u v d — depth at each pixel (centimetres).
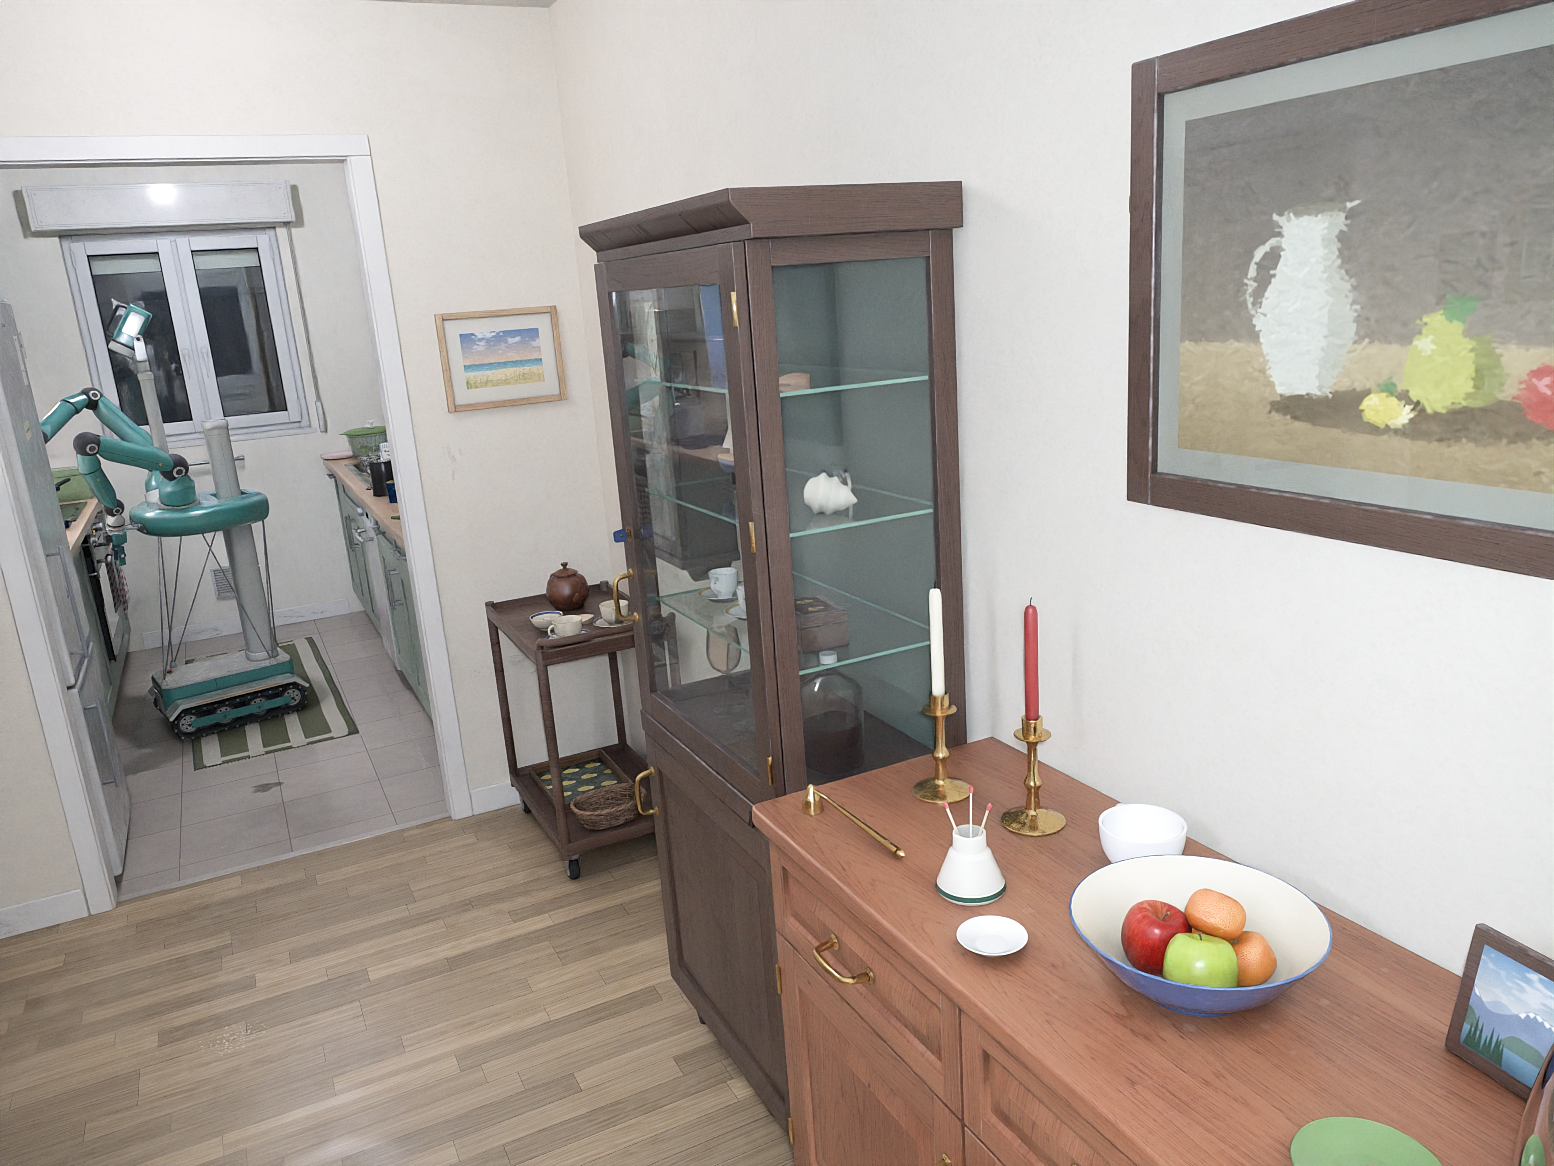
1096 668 171.5
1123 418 156.9
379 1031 271.0
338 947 308.4
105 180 560.3
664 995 277.0
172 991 293.5
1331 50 117.4
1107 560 165.0
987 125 171.5
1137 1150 103.8
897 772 184.5
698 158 265.7
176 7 299.9
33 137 290.9
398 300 339.5
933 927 140.0
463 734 376.1
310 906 331.0
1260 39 124.5
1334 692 134.0
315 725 476.6
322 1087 252.8
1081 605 171.9
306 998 286.3
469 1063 257.2
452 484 357.8
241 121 311.8
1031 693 158.6
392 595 447.4
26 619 311.9
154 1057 267.4
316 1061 261.8
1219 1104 107.5
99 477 429.6
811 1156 183.8
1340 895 138.5
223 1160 232.8
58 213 543.6
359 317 625.5
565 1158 226.7
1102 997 124.4
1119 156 149.0
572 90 335.9
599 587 380.6
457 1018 273.8
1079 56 152.2
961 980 129.1
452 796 377.5
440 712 369.8
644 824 335.6
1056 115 158.0
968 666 202.4
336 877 347.0
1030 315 170.5
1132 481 154.2
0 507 303.9
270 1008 283.2
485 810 383.8
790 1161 221.7
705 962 238.5
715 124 254.5
